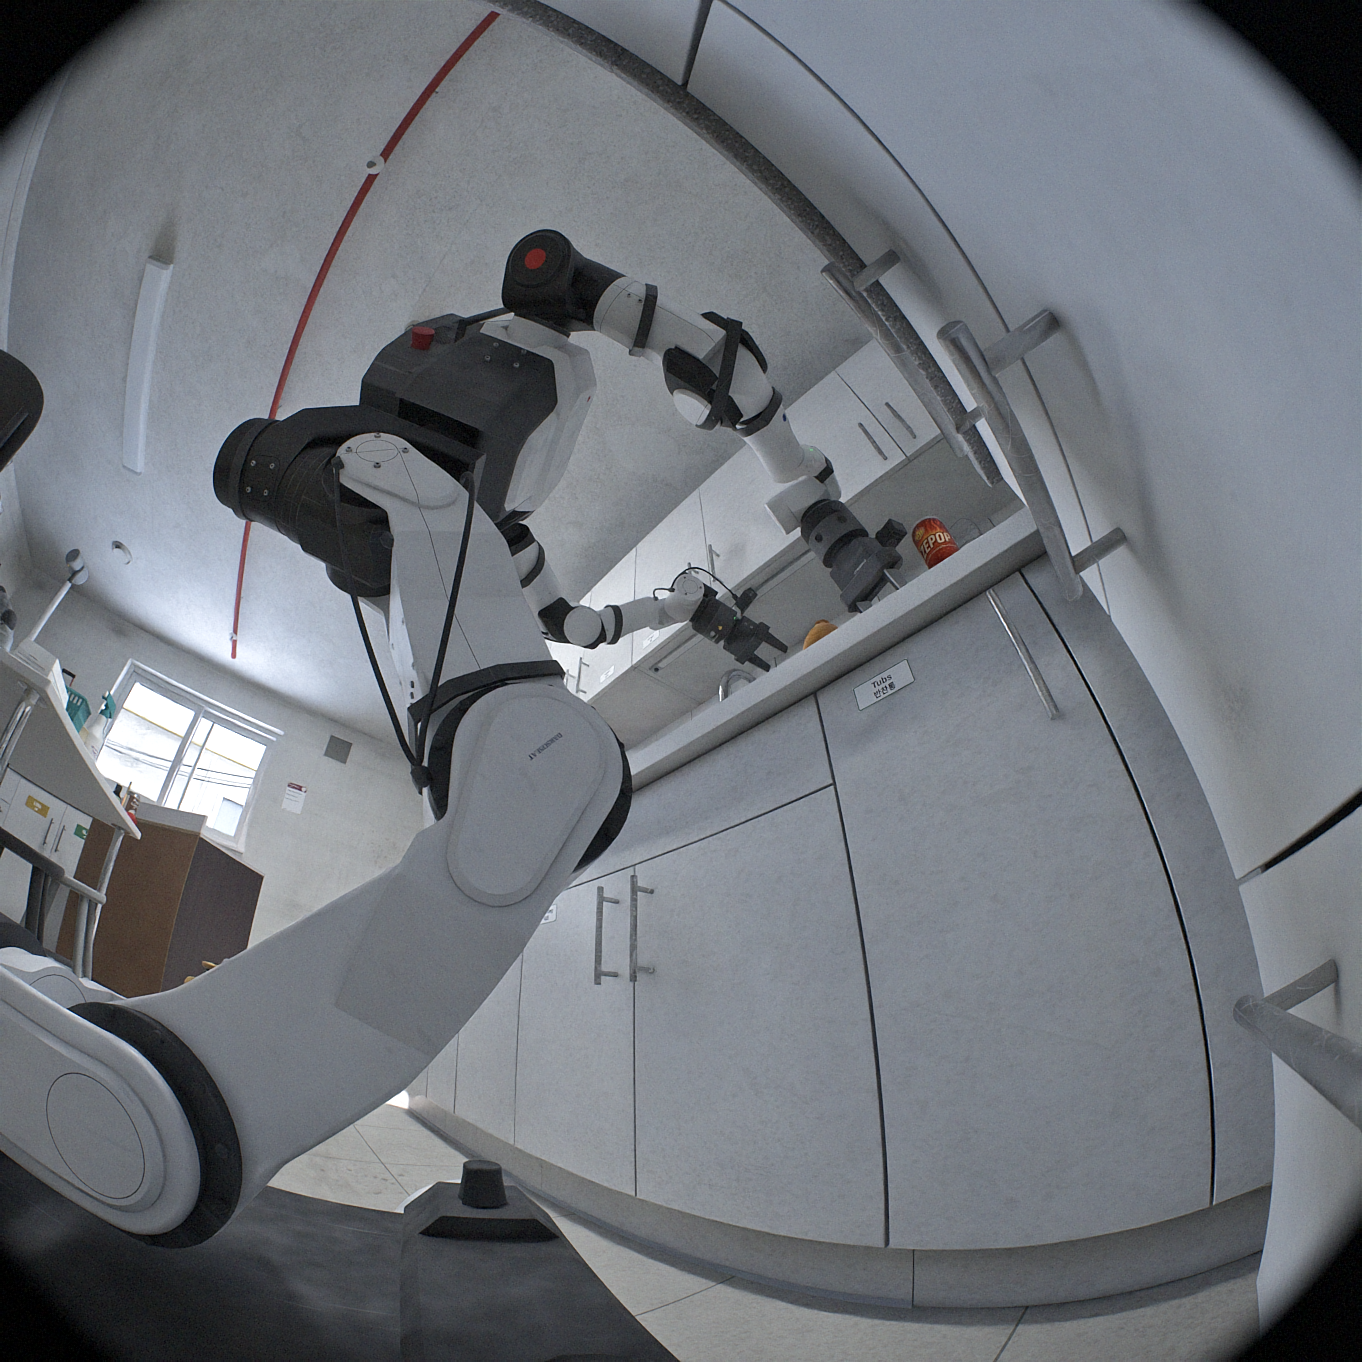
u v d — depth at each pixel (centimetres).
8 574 148.0
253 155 68.7
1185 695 19.1
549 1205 66.4
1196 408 7.0
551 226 119.5
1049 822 39.1
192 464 165.0
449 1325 11.8
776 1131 44.6
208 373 133.3
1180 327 5.6
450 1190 30.7
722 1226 46.2
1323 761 6.4
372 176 88.6
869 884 51.7
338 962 22.0
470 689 33.5
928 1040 38.6
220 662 282.9
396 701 325.5
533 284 50.2
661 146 98.8
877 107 8.2
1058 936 34.1
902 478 110.7
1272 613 7.6
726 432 186.2
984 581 53.1
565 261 48.6
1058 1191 21.3
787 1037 50.1
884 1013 43.4
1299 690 7.2
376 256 117.2
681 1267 43.4
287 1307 8.8
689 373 55.2
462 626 38.4
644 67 16.4
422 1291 14.7
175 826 146.2
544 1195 70.7
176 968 118.3
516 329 57.1
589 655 196.9
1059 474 23.2
